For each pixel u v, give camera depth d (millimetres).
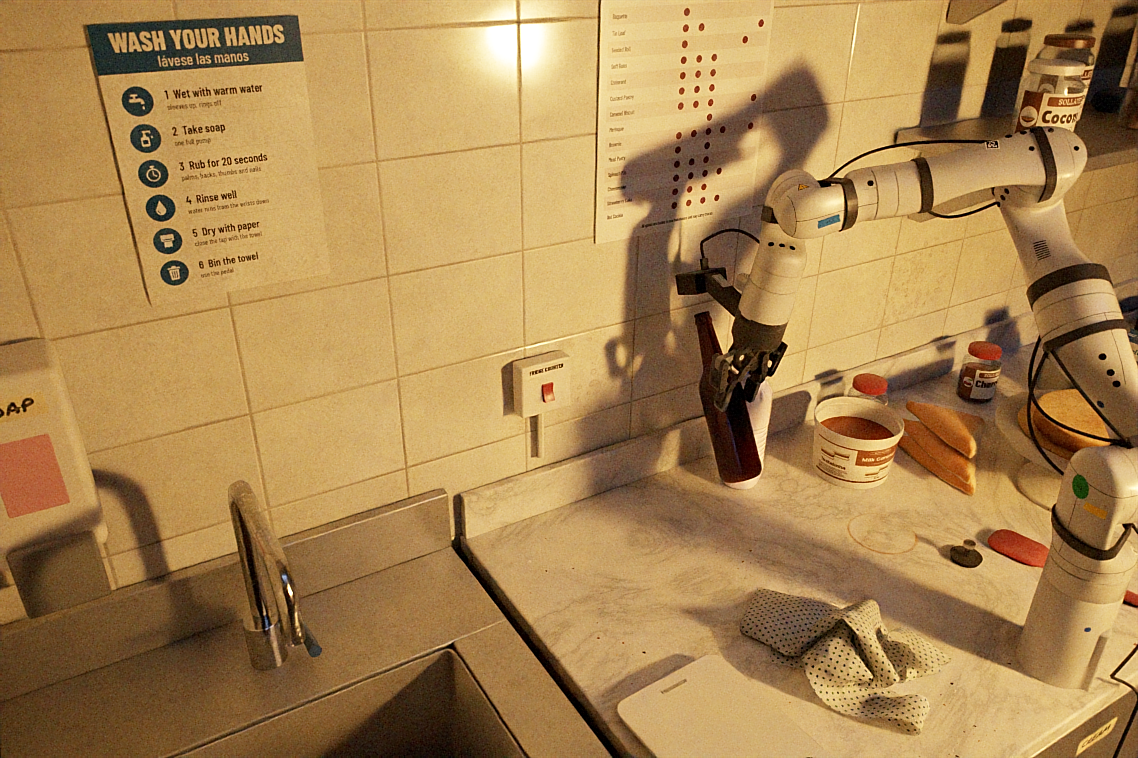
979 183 1136
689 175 1350
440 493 1339
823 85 1421
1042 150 1124
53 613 1106
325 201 1082
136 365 1046
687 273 1368
